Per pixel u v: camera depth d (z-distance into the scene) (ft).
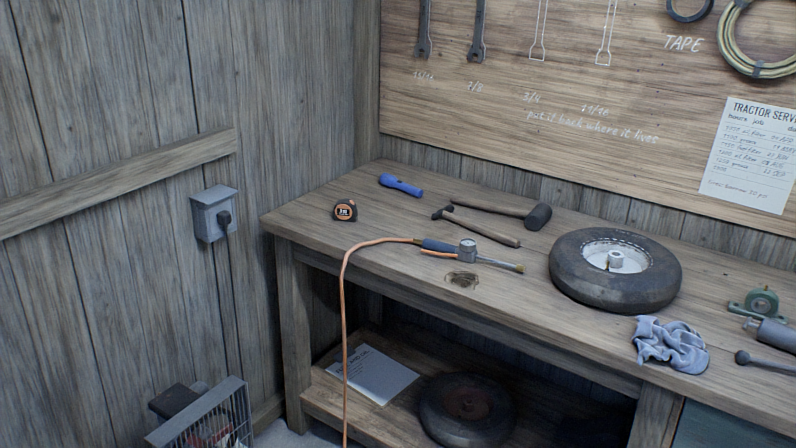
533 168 6.886
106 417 5.946
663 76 5.807
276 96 6.605
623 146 6.247
